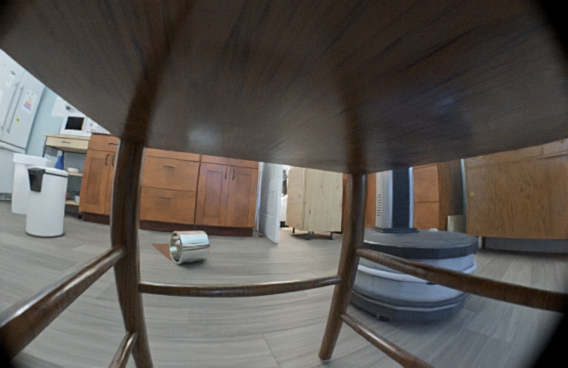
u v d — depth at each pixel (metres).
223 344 0.371
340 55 0.072
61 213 0.847
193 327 0.420
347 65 0.078
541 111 0.057
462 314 0.389
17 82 1.067
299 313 0.550
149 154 1.648
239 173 1.930
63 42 0.050
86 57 0.064
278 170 1.810
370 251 0.288
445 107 0.093
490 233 0.894
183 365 0.277
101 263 0.139
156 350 0.299
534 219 0.606
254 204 1.946
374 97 0.100
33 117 1.478
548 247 0.592
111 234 0.199
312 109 0.124
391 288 0.448
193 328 0.415
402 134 0.145
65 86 0.083
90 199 1.402
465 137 0.126
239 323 0.473
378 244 0.497
